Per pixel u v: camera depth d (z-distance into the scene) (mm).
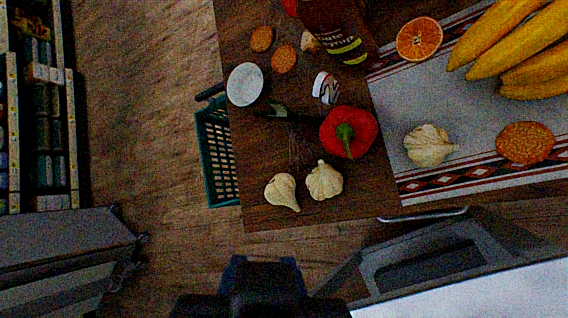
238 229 1557
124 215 2057
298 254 1374
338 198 466
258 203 541
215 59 1724
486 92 378
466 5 397
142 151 2005
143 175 1982
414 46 421
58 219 1691
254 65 532
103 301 2106
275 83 540
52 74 2223
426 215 490
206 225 1671
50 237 1538
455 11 402
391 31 442
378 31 452
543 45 298
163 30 1980
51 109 2204
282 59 529
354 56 409
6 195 1869
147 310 1870
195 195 1730
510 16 309
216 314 115
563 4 283
